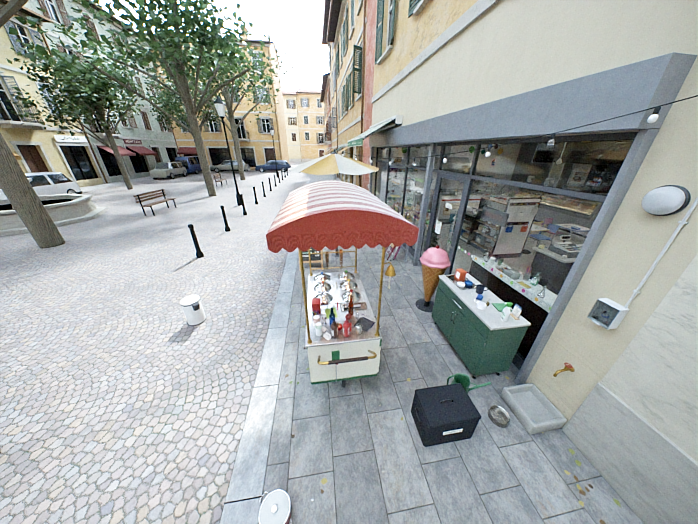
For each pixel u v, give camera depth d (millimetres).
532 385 2562
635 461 1714
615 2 1694
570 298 2150
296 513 1732
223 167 28023
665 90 1408
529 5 2365
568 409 2222
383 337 3408
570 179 10720
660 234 1549
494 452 2099
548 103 2057
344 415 2392
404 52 5566
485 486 1881
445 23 3840
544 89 2084
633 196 1674
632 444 1729
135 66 11637
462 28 3361
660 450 1577
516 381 2708
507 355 2619
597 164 9106
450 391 2262
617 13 1688
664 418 1572
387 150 9438
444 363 2994
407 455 2077
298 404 2492
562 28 2071
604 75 1644
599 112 1689
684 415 1479
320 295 2725
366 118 9899
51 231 6369
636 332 1700
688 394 1458
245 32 9847
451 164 9475
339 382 2736
